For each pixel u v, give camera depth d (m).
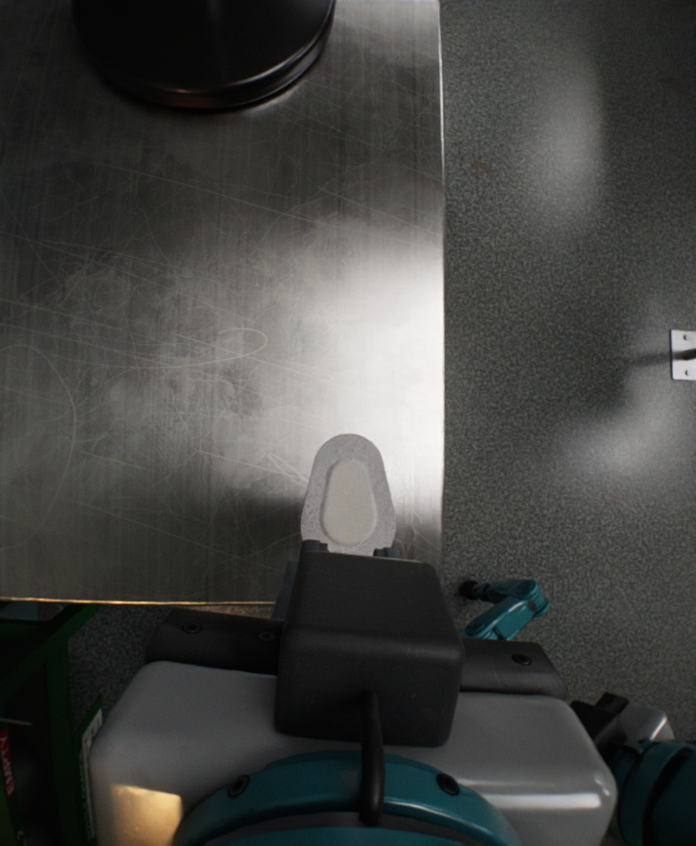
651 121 1.365
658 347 1.323
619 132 1.347
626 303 1.316
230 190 0.291
